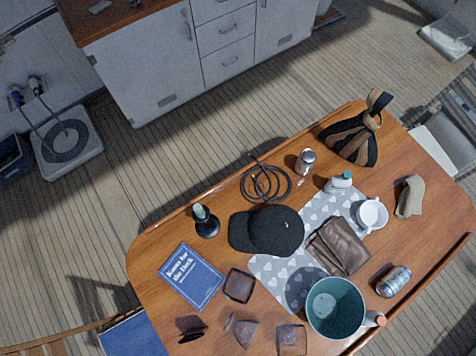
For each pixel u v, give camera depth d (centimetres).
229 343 83.0
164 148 196.4
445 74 221.8
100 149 193.3
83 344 145.6
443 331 142.9
